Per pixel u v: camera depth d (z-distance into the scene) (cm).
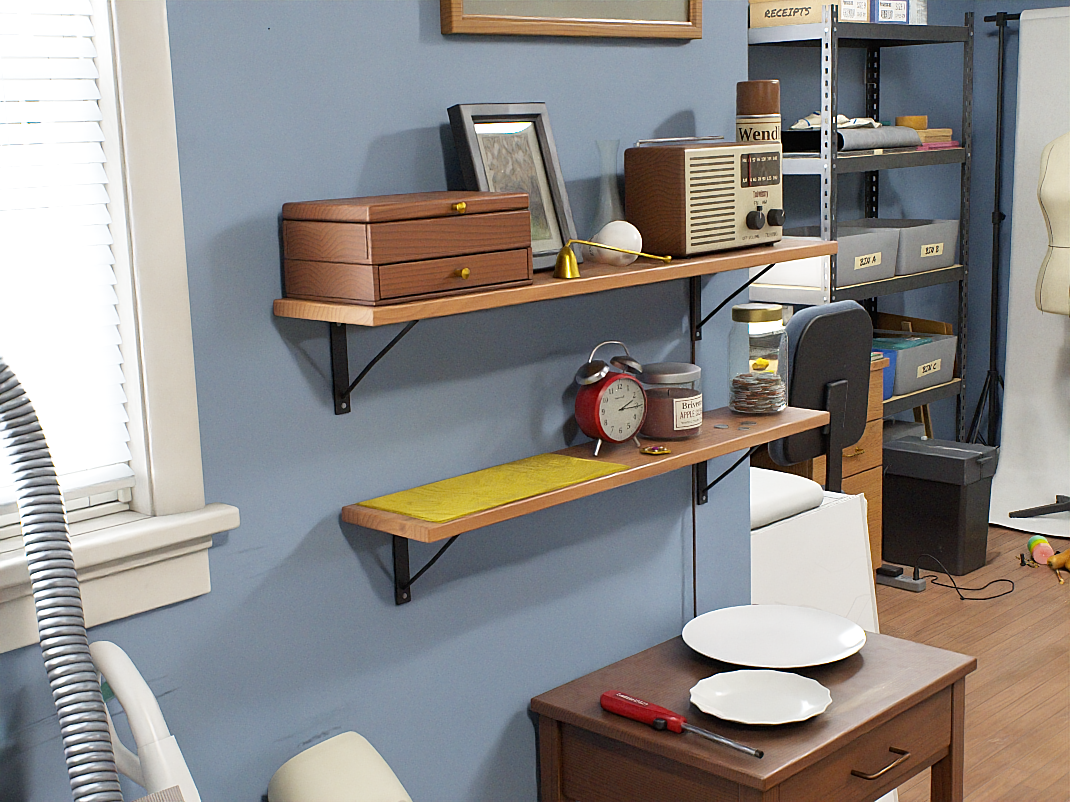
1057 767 344.3
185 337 161.0
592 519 215.2
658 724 193.4
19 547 151.7
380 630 188.0
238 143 165.2
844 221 549.7
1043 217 577.6
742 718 195.8
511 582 204.4
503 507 177.1
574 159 204.4
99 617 157.4
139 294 157.6
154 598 162.0
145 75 154.6
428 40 183.4
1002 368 624.7
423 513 174.1
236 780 174.3
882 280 501.3
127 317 158.9
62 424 155.1
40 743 155.6
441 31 184.5
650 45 213.3
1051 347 581.6
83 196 153.9
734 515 240.3
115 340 158.1
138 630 162.6
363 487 183.5
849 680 209.6
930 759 213.5
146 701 148.5
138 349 158.9
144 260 157.2
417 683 193.6
